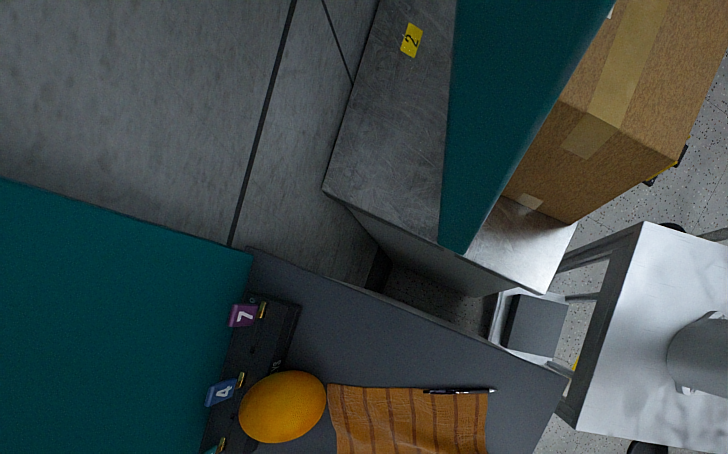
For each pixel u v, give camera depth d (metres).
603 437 1.466
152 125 0.192
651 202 1.227
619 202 1.212
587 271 1.262
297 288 0.313
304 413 0.267
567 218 0.427
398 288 1.188
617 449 1.493
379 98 0.383
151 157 0.199
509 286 0.591
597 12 0.079
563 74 0.100
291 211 0.377
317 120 0.356
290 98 0.300
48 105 0.146
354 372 0.341
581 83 0.229
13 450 0.165
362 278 0.829
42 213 0.139
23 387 0.158
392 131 0.393
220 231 0.280
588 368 0.420
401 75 0.380
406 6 0.364
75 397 0.186
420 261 0.764
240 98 0.246
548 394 0.377
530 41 0.093
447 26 0.374
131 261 0.187
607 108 0.235
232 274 0.280
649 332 0.398
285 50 0.271
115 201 0.189
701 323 0.391
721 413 0.443
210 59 0.211
